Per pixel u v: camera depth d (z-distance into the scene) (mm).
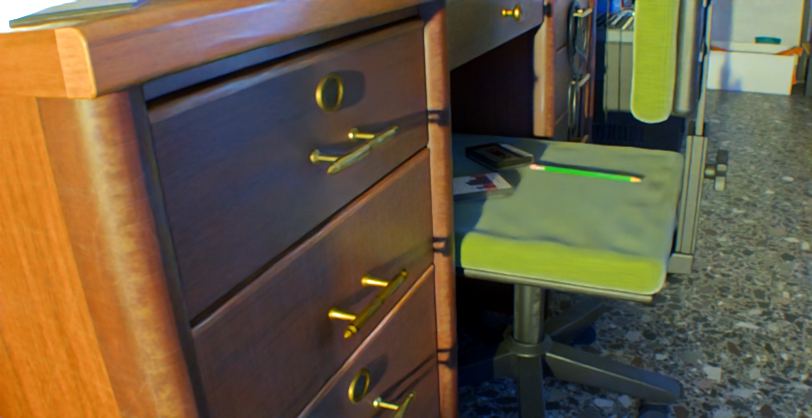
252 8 398
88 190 340
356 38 579
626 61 1832
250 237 471
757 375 1203
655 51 695
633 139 1920
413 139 712
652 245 801
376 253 662
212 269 436
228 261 451
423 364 819
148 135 353
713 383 1193
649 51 698
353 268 621
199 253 423
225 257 447
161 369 386
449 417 908
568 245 813
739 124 2752
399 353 745
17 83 323
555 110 1342
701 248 1703
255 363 493
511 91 1266
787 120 2795
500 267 840
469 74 1286
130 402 401
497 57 1251
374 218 649
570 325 1209
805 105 3031
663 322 1394
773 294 1468
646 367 1254
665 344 1320
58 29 294
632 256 779
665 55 695
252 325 485
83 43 290
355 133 585
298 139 512
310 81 517
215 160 426
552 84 1234
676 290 1514
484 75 1275
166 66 339
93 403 433
